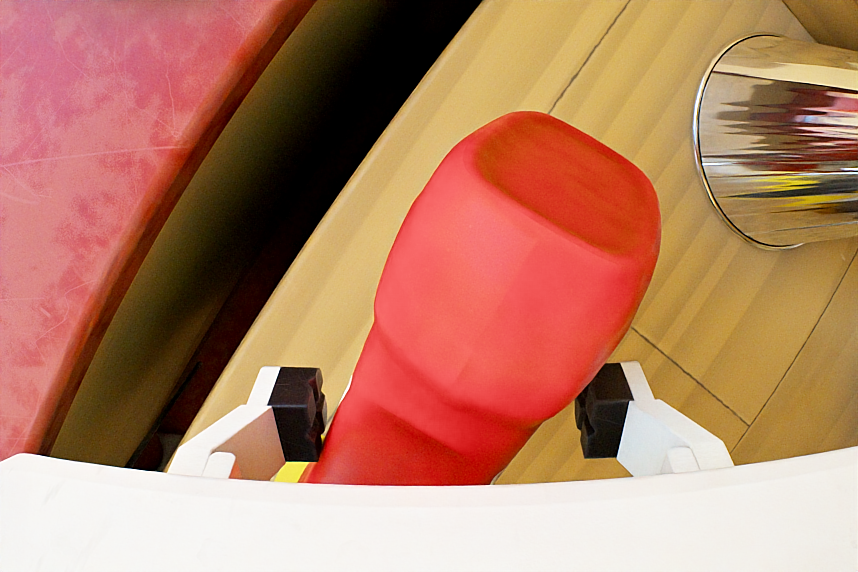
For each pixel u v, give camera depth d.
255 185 0.502
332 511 0.094
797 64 0.200
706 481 0.095
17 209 0.178
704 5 0.241
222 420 0.127
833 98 0.178
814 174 0.194
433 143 0.241
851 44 0.226
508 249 0.096
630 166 0.150
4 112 0.170
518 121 0.138
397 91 1.096
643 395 0.130
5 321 0.185
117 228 0.185
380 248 0.248
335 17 0.325
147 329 0.403
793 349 0.284
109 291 0.193
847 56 0.181
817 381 0.291
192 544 0.087
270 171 0.538
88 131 0.177
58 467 0.100
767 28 0.247
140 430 0.891
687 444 0.114
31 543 0.082
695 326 0.272
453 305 0.102
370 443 0.131
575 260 0.095
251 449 0.128
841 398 0.297
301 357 0.253
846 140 0.173
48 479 0.096
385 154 0.240
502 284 0.097
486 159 0.111
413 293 0.106
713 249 0.265
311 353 0.253
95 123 0.177
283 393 0.136
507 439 0.116
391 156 0.240
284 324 0.249
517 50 0.237
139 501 0.094
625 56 0.242
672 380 0.277
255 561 0.085
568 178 0.123
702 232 0.263
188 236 0.349
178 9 0.173
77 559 0.081
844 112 0.173
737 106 0.225
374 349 0.119
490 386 0.105
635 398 0.130
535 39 0.237
